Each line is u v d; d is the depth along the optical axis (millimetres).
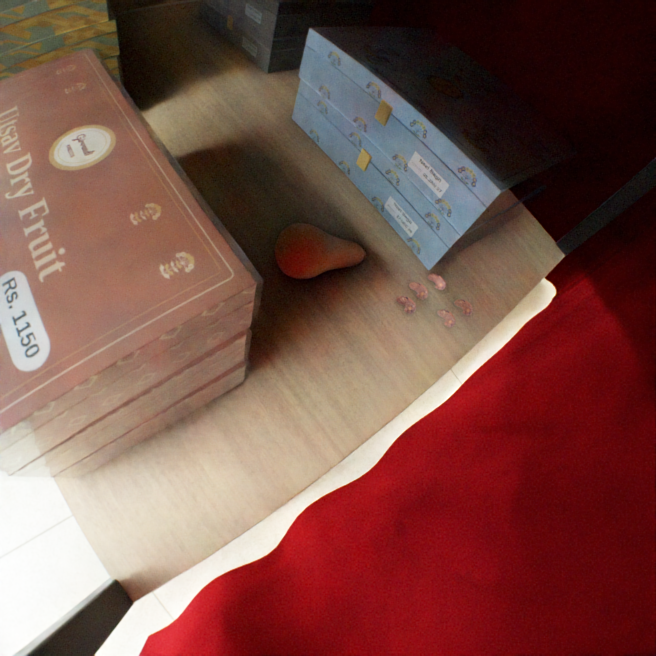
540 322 548
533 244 587
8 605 308
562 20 428
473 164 352
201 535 301
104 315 173
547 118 570
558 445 184
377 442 540
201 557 292
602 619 62
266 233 456
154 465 317
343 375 402
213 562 417
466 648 93
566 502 121
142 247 193
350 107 446
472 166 354
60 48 328
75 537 382
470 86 446
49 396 149
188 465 326
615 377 185
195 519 306
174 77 560
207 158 489
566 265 713
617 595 65
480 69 494
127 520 289
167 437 331
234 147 510
